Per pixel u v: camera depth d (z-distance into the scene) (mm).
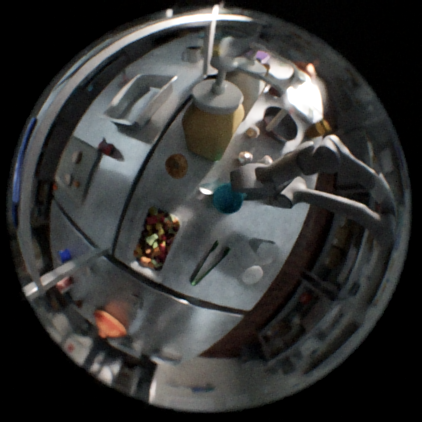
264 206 483
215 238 477
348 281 618
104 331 334
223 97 191
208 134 275
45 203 739
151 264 400
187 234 470
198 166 458
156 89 416
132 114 419
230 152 463
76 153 367
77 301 395
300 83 426
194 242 473
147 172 446
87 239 458
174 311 487
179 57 399
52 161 663
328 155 147
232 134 278
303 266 1521
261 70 189
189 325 498
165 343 503
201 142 332
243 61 184
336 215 1242
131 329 482
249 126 423
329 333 517
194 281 483
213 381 692
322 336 589
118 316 471
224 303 499
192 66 416
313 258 1531
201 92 187
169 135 443
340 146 128
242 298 504
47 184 722
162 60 392
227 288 494
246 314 1504
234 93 191
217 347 1546
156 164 447
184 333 502
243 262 491
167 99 428
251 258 492
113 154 429
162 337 497
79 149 401
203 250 477
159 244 397
